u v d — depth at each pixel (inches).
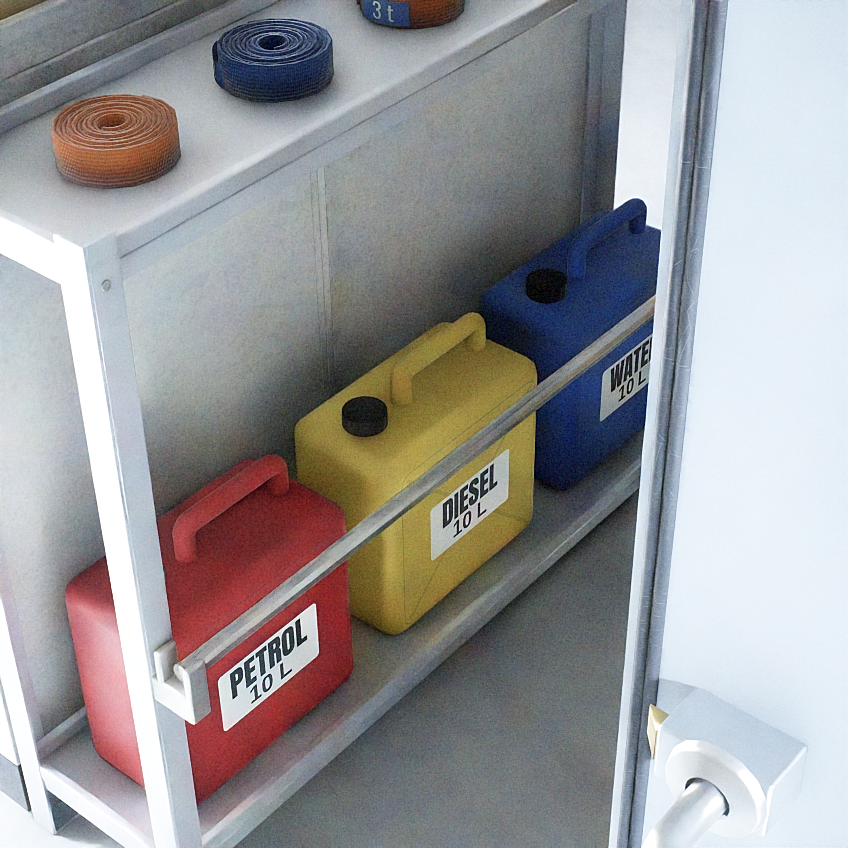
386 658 81.00
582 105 92.94
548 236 95.56
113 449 56.88
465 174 86.66
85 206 56.42
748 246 23.83
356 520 78.39
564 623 88.30
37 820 78.21
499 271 92.91
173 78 63.75
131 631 62.53
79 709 78.91
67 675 77.24
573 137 93.51
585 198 95.61
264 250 76.46
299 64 61.49
